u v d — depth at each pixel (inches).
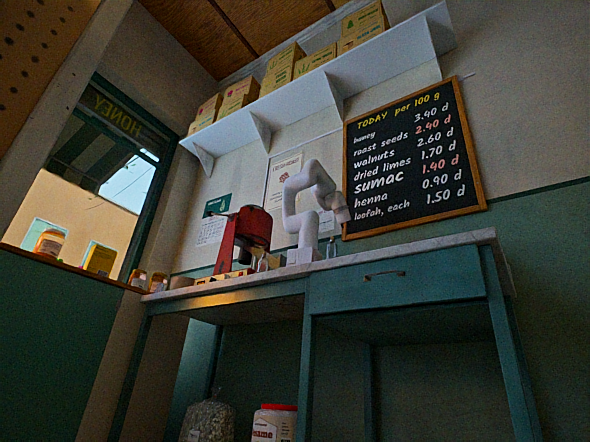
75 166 157.57
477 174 61.55
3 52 14.10
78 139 148.47
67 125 142.74
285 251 81.08
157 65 117.49
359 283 41.52
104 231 526.57
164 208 107.84
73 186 502.51
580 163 53.70
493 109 66.61
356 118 86.42
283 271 48.71
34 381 51.20
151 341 68.03
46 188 471.91
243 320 74.12
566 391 43.03
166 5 117.17
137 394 63.48
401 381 54.28
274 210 89.87
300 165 91.84
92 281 61.18
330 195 65.96
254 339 74.61
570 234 50.24
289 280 49.16
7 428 47.57
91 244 505.68
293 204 60.48
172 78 122.09
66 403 53.96
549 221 52.54
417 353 54.78
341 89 91.12
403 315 39.87
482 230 35.67
